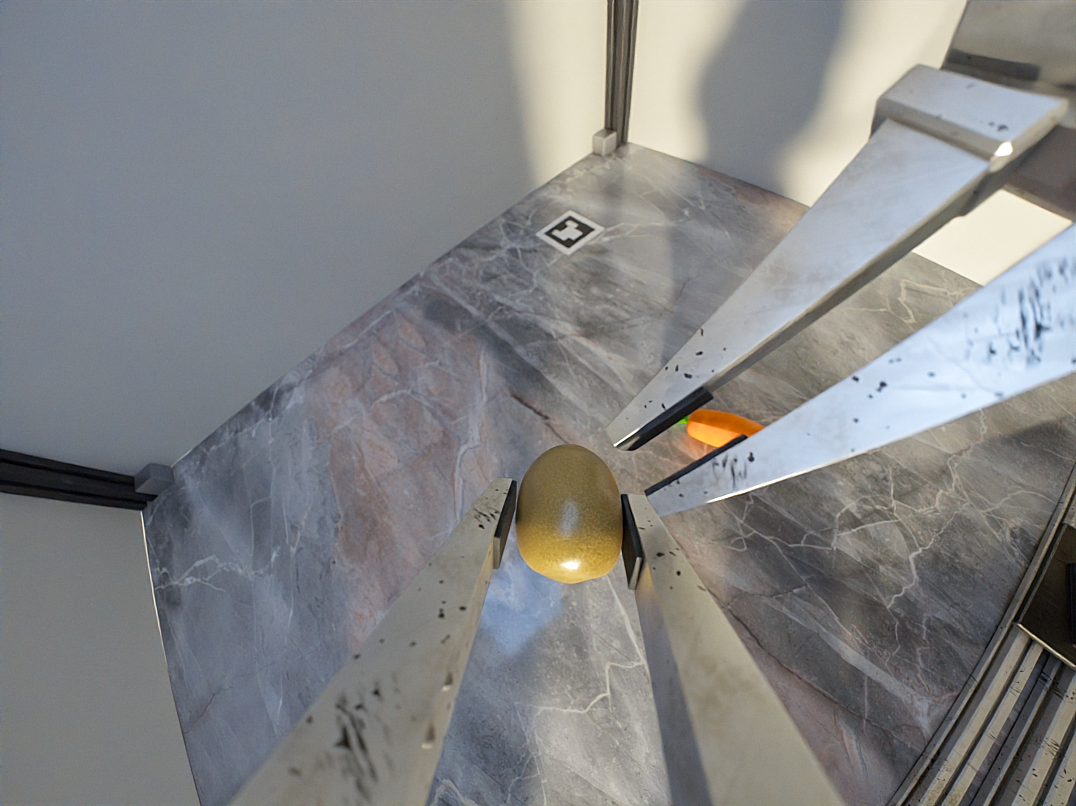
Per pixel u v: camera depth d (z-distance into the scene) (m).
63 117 0.232
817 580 0.288
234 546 0.424
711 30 0.426
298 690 0.330
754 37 0.396
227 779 0.299
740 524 0.324
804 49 0.366
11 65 0.200
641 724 0.268
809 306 0.071
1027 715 0.204
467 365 0.482
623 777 0.253
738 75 0.443
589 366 0.441
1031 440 0.290
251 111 0.316
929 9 0.267
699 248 0.497
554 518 0.096
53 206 0.260
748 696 0.051
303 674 0.337
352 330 0.565
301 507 0.431
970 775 0.190
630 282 0.492
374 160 0.429
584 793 0.252
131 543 0.435
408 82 0.391
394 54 0.361
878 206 0.063
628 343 0.445
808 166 0.457
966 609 0.248
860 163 0.065
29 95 0.213
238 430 0.516
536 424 0.419
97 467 0.429
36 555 0.325
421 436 0.444
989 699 0.206
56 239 0.275
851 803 0.211
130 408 0.417
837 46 0.340
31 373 0.319
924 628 0.250
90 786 0.240
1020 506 0.269
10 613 0.275
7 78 0.202
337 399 0.502
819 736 0.236
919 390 0.056
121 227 0.304
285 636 0.359
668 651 0.062
